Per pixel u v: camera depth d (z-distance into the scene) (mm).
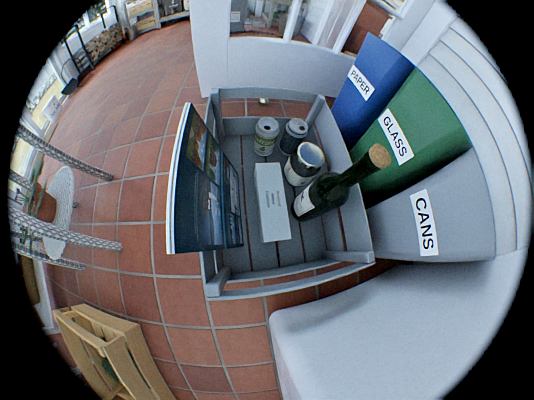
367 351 110
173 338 274
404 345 85
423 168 221
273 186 379
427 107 151
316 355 136
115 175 379
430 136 165
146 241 350
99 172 301
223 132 439
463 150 123
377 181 341
